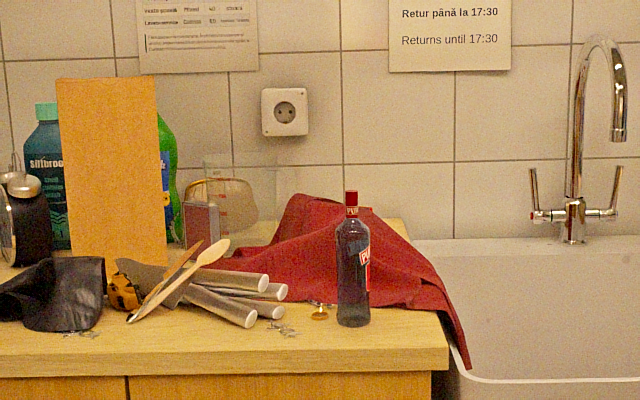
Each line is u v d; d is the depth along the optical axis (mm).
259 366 823
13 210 1104
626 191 1374
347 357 818
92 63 1352
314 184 1387
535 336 1302
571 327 1297
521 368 1311
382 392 842
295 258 1033
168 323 904
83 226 1058
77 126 1029
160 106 1365
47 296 965
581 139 1291
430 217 1394
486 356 1310
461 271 1288
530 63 1331
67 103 1019
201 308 951
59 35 1343
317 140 1370
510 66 1323
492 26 1314
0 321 927
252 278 893
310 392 844
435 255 1291
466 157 1369
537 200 1321
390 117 1358
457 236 1400
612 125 1103
